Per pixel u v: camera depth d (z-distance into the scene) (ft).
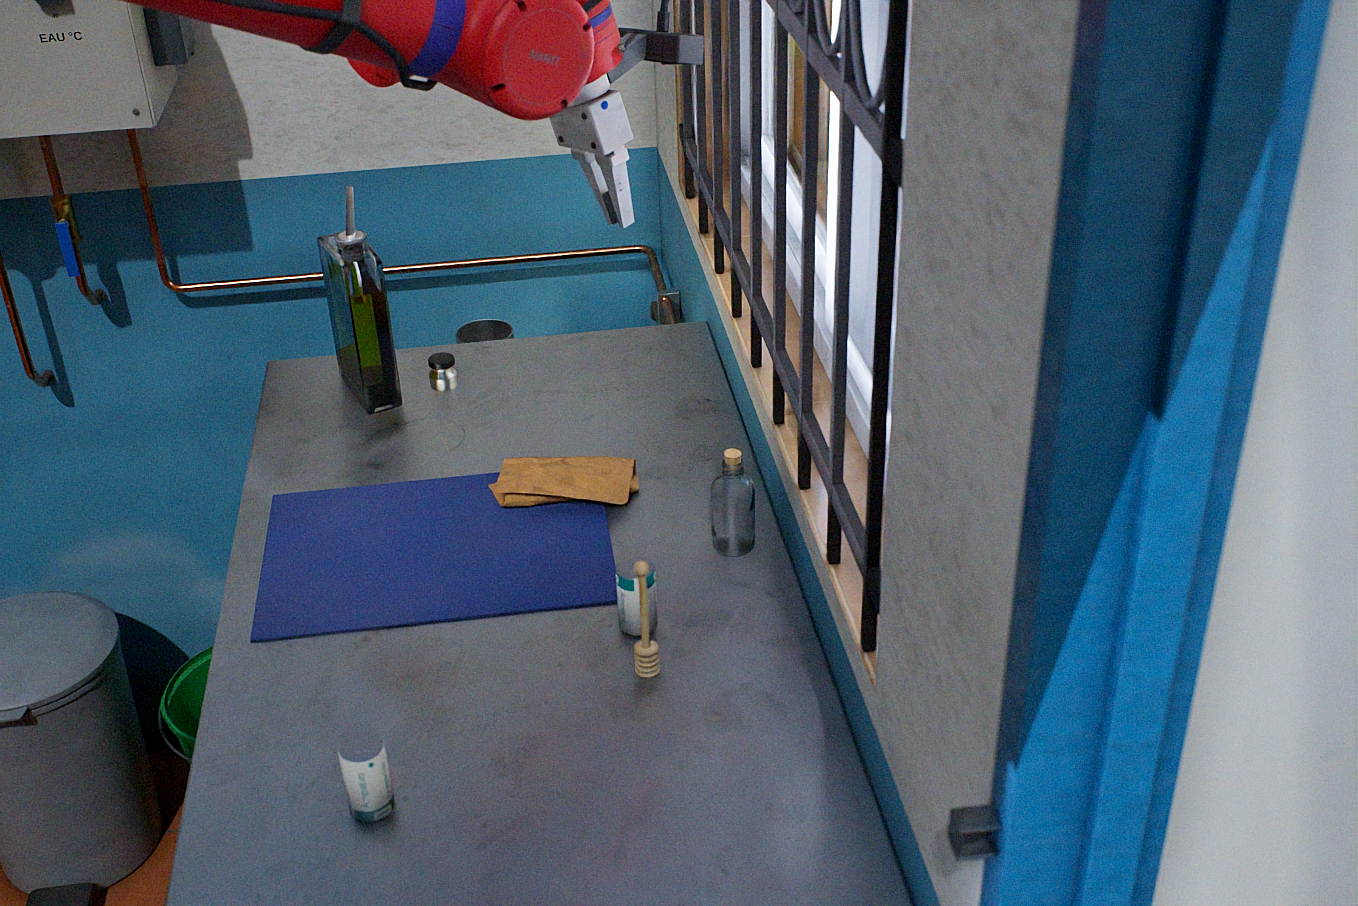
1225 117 1.925
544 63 3.674
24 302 6.975
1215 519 2.319
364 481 4.926
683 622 4.241
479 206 7.026
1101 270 2.063
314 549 4.591
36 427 7.315
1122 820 2.589
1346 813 2.865
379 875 3.484
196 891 3.461
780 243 4.301
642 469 4.930
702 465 4.938
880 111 3.133
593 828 3.586
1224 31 1.866
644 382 5.425
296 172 6.825
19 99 5.854
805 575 4.312
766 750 3.791
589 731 3.873
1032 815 2.610
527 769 3.763
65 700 6.941
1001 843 2.672
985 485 2.557
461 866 3.498
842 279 3.558
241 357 7.266
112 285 6.989
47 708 6.898
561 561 4.494
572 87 3.752
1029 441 2.316
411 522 4.697
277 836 3.599
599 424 5.184
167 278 6.889
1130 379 2.163
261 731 3.916
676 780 3.712
